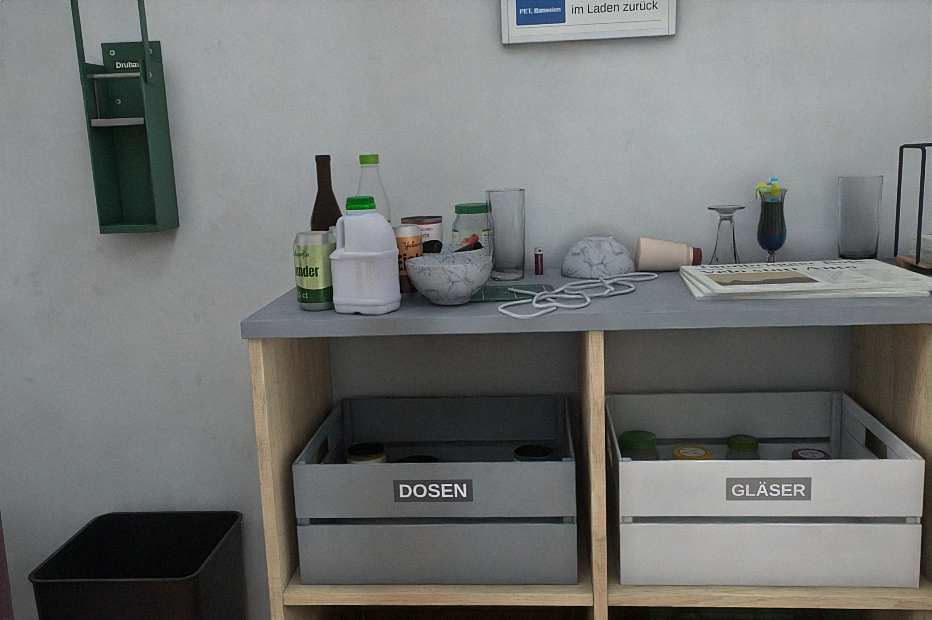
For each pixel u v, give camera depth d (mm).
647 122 1608
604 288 1433
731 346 1672
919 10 1540
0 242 1745
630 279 1472
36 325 1771
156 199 1611
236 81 1651
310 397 1571
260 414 1323
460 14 1598
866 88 1569
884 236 1614
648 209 1637
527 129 1627
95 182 1610
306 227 1692
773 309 1224
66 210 1723
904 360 1405
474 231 1557
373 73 1629
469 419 1691
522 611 1757
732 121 1597
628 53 1588
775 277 1361
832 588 1331
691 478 1321
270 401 1340
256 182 1684
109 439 1805
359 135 1652
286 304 1408
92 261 1738
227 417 1777
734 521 1551
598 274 1526
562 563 1362
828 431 1641
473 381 1724
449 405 1689
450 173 1652
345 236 1283
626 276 1533
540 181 1642
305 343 1546
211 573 1591
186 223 1709
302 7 1617
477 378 1722
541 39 1574
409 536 1373
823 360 1664
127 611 1526
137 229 1621
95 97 1619
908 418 1397
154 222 1660
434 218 1559
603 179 1633
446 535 1368
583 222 1650
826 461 1301
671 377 1692
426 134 1642
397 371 1732
